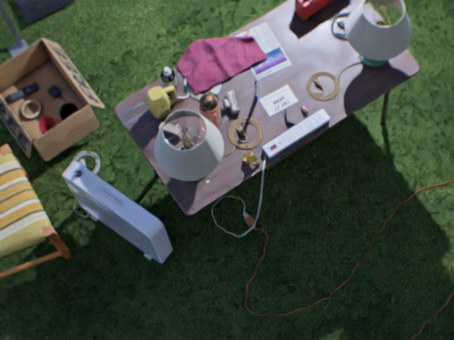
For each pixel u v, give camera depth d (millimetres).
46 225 4454
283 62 4360
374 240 4900
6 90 5124
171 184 4208
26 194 4499
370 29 3967
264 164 4221
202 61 4337
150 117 4291
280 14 4426
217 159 3960
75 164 4460
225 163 4233
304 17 4381
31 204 4482
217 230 4915
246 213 4922
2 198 4474
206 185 4206
